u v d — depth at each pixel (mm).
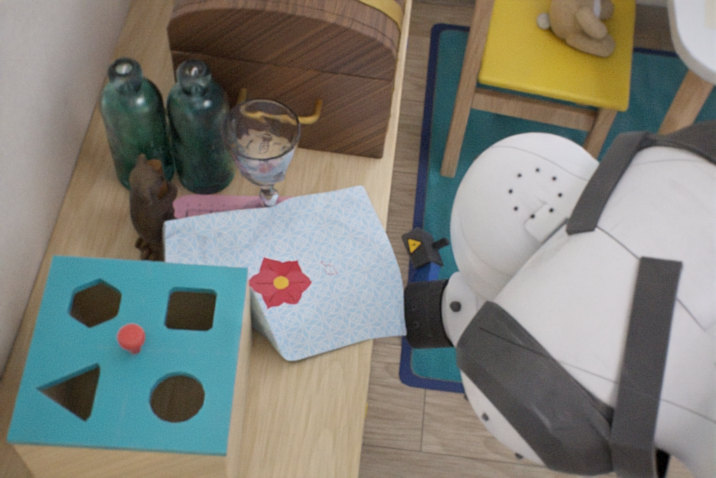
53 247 973
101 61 1083
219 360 776
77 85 1010
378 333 947
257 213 954
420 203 1768
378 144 1038
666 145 506
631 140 530
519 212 545
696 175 474
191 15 909
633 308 454
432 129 1865
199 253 943
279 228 983
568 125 1623
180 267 821
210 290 815
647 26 2062
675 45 1324
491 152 569
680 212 465
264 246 975
